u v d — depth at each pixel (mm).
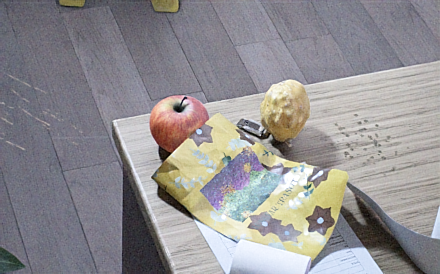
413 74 1691
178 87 2923
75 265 2511
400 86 1671
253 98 1634
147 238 1555
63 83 2906
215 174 1494
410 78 1684
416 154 1577
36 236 2560
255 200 1497
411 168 1558
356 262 1438
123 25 3076
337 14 3166
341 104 1637
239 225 1461
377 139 1593
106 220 2605
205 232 1457
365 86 1666
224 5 3162
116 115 2839
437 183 1542
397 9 3198
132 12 3116
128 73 2947
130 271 1700
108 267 2513
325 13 3166
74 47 3003
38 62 2955
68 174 2694
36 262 2510
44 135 2777
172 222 1466
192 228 1461
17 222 2584
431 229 1485
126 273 1730
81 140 2773
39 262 2511
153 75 2948
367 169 1552
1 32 3026
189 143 1500
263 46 3053
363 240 1465
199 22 3105
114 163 2728
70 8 3111
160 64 2979
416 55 3068
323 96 1646
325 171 1489
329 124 1607
